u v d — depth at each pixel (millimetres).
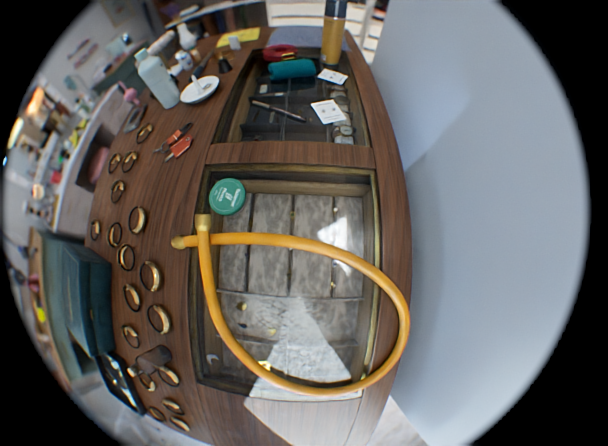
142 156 310
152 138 323
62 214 504
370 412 162
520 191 98
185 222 267
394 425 607
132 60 804
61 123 429
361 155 292
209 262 227
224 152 299
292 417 168
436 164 293
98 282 194
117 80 770
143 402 139
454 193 243
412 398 180
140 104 355
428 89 267
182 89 369
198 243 224
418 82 295
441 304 236
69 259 152
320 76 347
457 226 232
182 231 263
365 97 333
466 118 183
